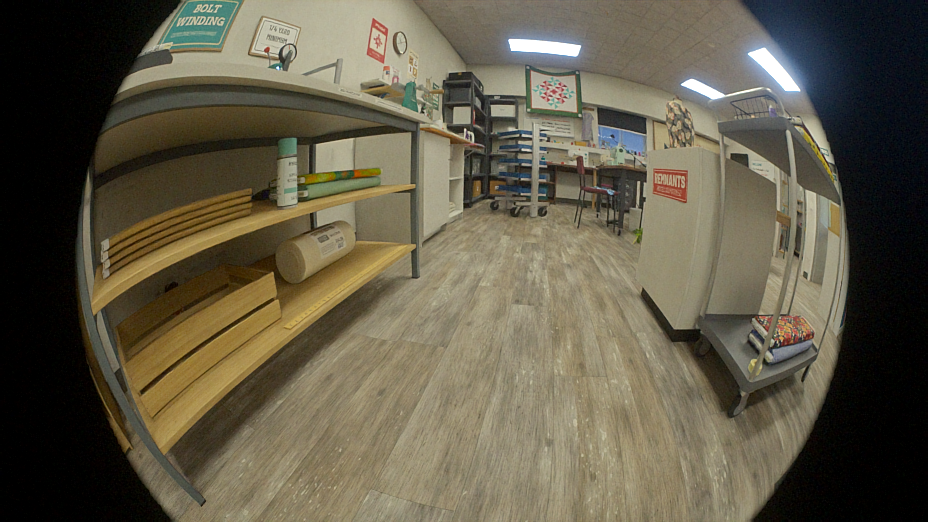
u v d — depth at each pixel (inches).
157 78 4.68
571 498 17.18
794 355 15.32
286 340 27.07
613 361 36.31
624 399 28.68
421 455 23.00
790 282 59.94
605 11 80.35
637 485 16.45
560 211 176.69
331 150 72.90
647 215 52.58
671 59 103.64
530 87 194.98
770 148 16.30
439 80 148.01
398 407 29.19
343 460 21.00
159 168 22.21
